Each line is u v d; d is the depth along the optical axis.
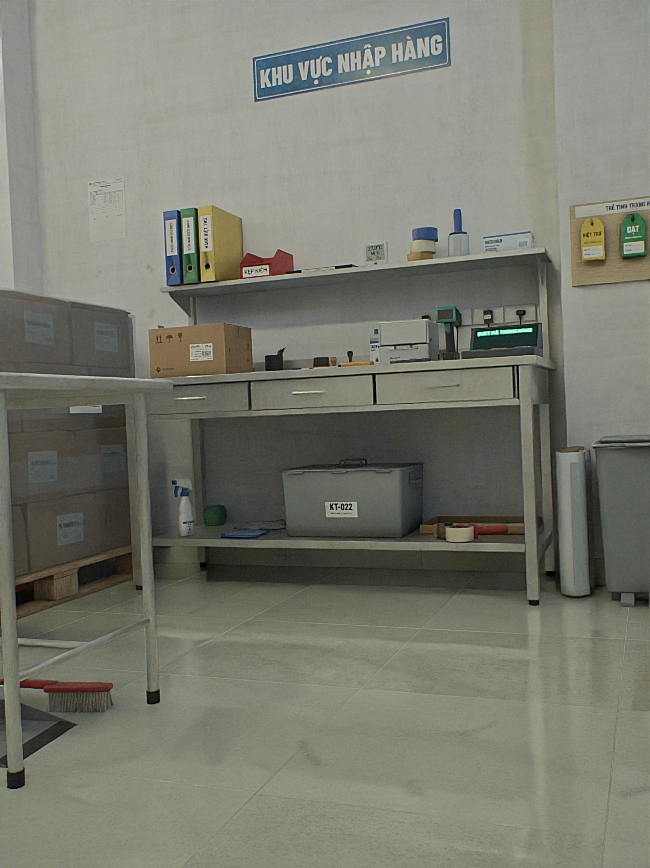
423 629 2.670
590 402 3.219
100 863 1.335
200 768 1.679
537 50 3.448
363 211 3.725
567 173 3.222
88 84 4.195
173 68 4.028
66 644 1.870
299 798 1.531
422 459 3.669
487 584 3.312
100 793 1.586
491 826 1.399
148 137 4.088
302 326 3.843
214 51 3.951
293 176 3.835
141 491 2.063
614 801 1.470
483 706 1.961
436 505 3.655
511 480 3.540
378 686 2.134
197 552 3.982
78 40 4.207
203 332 3.351
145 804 1.532
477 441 3.584
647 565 2.877
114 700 2.112
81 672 2.363
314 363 3.672
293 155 3.831
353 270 3.475
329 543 3.261
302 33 3.797
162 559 4.129
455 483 3.623
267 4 3.851
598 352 3.203
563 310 3.243
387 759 1.684
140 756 1.752
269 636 2.663
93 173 4.203
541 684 2.099
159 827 1.443
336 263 3.777
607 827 1.382
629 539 2.890
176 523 4.105
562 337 3.450
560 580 3.055
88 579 3.776
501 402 2.947
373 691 2.097
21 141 4.218
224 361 3.323
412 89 3.632
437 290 3.622
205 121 3.979
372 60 3.686
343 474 3.310
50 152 4.287
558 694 2.022
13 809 1.536
